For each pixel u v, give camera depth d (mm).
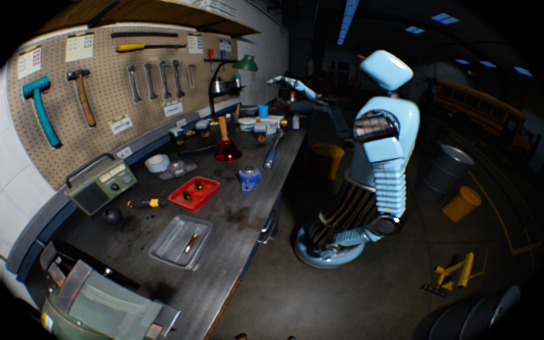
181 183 630
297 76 3354
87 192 416
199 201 512
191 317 227
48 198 346
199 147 825
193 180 613
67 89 299
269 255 1192
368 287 882
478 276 572
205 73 1060
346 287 912
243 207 531
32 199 266
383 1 2267
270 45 1959
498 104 2767
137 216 478
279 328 662
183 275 326
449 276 726
